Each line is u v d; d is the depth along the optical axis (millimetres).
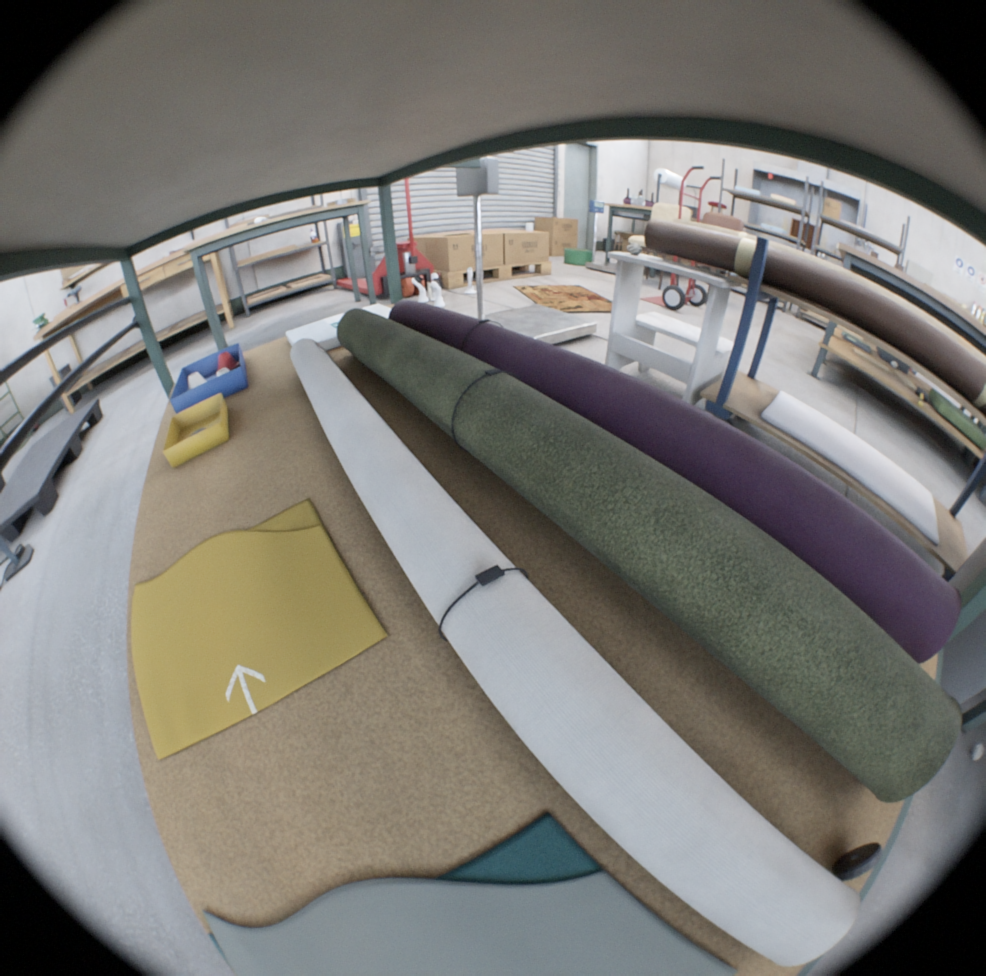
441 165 800
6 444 169
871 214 2254
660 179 2763
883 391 1554
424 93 309
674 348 1646
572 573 414
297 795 216
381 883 157
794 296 654
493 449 463
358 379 838
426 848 192
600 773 183
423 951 104
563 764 200
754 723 248
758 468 377
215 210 763
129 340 2285
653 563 307
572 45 171
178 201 465
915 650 195
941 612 171
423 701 303
